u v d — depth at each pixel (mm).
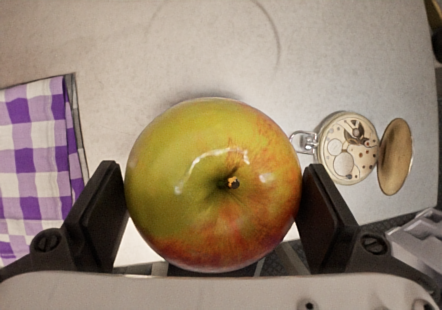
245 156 92
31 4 126
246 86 151
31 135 136
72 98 142
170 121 94
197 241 92
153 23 139
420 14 149
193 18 140
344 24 147
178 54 144
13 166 139
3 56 131
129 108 148
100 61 140
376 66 155
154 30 140
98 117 147
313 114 158
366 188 172
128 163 100
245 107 100
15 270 66
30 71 136
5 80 135
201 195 96
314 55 151
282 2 142
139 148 96
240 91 152
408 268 74
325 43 149
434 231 1027
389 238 1159
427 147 170
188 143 89
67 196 149
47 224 149
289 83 153
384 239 77
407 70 157
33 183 143
